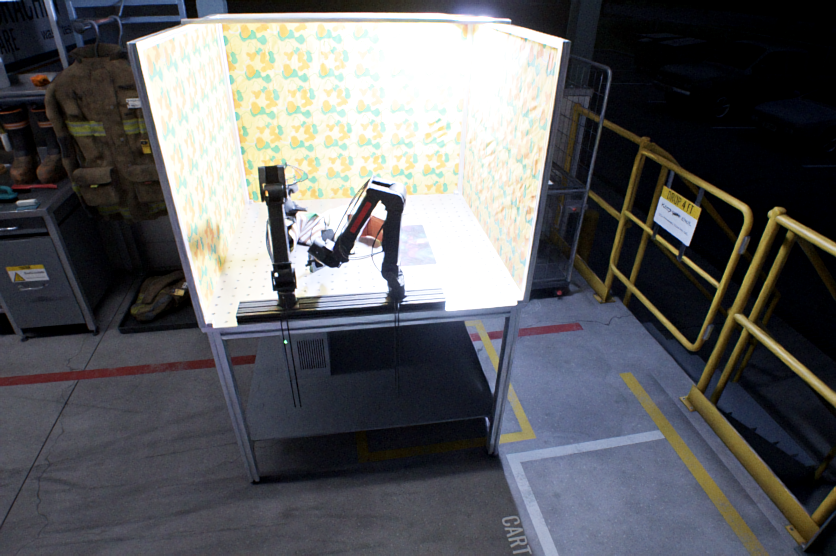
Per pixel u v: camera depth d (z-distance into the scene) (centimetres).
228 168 209.5
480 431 231.1
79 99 226.2
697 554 180.3
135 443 218.9
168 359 268.0
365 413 208.8
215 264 179.2
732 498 200.8
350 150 236.7
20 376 252.1
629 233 674.7
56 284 260.8
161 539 181.1
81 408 235.2
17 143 263.8
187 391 247.9
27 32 500.8
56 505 190.4
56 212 255.1
